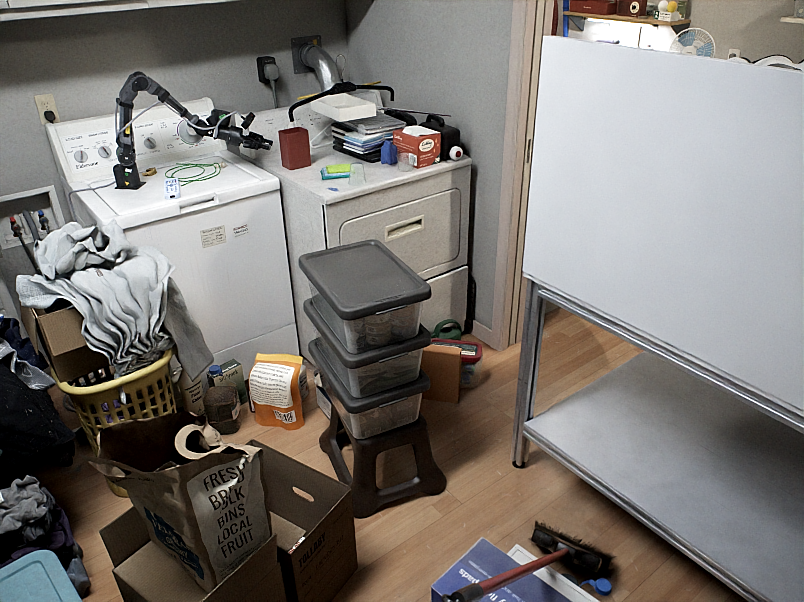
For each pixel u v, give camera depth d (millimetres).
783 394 1428
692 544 1808
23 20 2379
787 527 1847
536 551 2070
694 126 1397
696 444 2153
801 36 3598
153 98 2780
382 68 3088
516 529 2148
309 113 2883
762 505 1920
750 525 1857
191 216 2377
